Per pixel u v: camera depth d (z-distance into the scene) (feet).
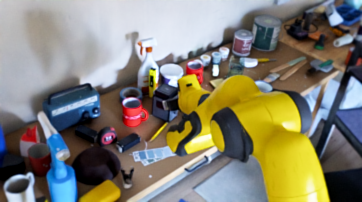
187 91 3.993
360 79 5.362
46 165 4.325
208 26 6.831
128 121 5.165
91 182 4.347
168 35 6.236
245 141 2.386
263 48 7.201
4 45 4.430
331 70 6.815
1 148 4.457
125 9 5.374
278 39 7.070
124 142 4.816
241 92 2.748
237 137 2.413
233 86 2.771
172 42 6.386
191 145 3.695
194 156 4.844
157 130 5.197
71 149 4.797
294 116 2.521
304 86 6.332
